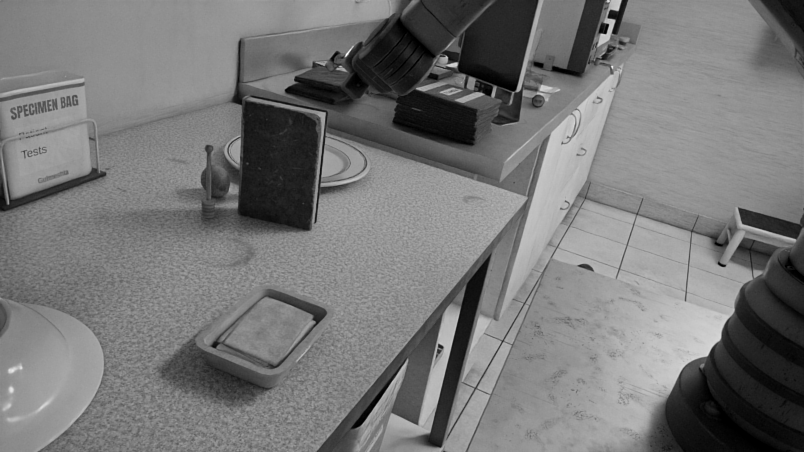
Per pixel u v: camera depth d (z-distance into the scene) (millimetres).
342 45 1733
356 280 796
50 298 667
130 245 787
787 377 573
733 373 623
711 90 3095
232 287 739
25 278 692
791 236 2895
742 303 620
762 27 2908
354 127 1302
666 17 3070
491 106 1261
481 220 1022
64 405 530
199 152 1095
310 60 1610
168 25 1159
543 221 2317
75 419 524
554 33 2081
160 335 641
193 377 594
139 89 1147
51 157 864
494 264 1998
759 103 3022
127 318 658
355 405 597
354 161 1126
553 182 2203
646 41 3148
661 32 3104
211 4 1242
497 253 1979
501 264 1987
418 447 1391
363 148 1246
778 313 580
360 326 709
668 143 3272
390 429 1427
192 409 558
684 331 875
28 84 947
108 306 671
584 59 2068
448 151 1224
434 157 1242
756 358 597
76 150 900
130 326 647
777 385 578
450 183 1149
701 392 680
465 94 1294
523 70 1339
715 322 911
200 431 537
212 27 1266
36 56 943
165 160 1041
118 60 1083
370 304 752
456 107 1228
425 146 1243
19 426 499
